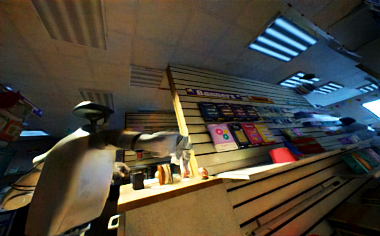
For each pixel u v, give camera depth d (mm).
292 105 2093
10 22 1277
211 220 450
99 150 371
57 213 265
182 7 1387
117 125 4561
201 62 2226
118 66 2023
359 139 1632
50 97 2490
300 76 3128
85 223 327
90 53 1734
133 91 2733
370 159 1314
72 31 1389
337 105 6194
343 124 2294
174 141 303
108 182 358
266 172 643
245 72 2713
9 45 1479
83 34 1435
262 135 1140
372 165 1275
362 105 5647
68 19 1280
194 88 1334
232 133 1005
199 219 439
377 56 1855
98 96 2606
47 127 3793
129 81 2311
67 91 2400
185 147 492
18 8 1187
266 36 1848
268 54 2212
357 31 1525
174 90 1277
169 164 1976
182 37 1722
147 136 297
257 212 748
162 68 2217
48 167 348
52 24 1299
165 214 414
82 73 2044
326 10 1213
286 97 2198
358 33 1558
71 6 1187
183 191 476
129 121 2192
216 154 903
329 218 869
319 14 1240
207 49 1979
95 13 1267
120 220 369
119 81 2362
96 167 346
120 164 656
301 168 1146
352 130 2362
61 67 1875
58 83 2170
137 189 576
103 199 337
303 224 806
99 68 2002
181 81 1328
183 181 617
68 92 2432
